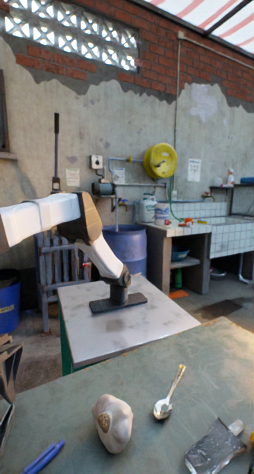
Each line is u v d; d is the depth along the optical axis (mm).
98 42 2075
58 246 1723
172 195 2695
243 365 474
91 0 1954
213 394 405
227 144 3053
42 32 1853
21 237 365
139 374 448
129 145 2356
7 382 320
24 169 1921
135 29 2216
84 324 656
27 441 326
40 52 1835
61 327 900
